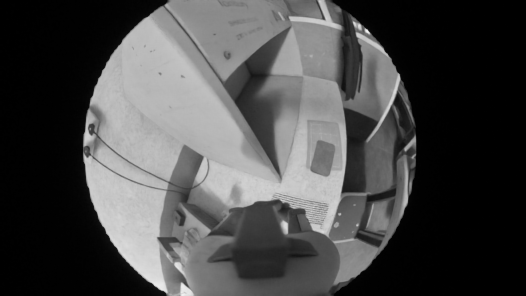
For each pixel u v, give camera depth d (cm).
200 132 18.0
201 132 17.7
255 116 59.7
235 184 50.6
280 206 12.7
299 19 24.6
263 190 45.3
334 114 46.4
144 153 33.7
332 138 42.4
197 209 46.3
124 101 17.8
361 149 88.5
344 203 60.6
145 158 34.4
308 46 44.7
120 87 12.4
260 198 44.2
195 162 63.7
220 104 8.4
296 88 58.9
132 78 6.0
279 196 41.6
